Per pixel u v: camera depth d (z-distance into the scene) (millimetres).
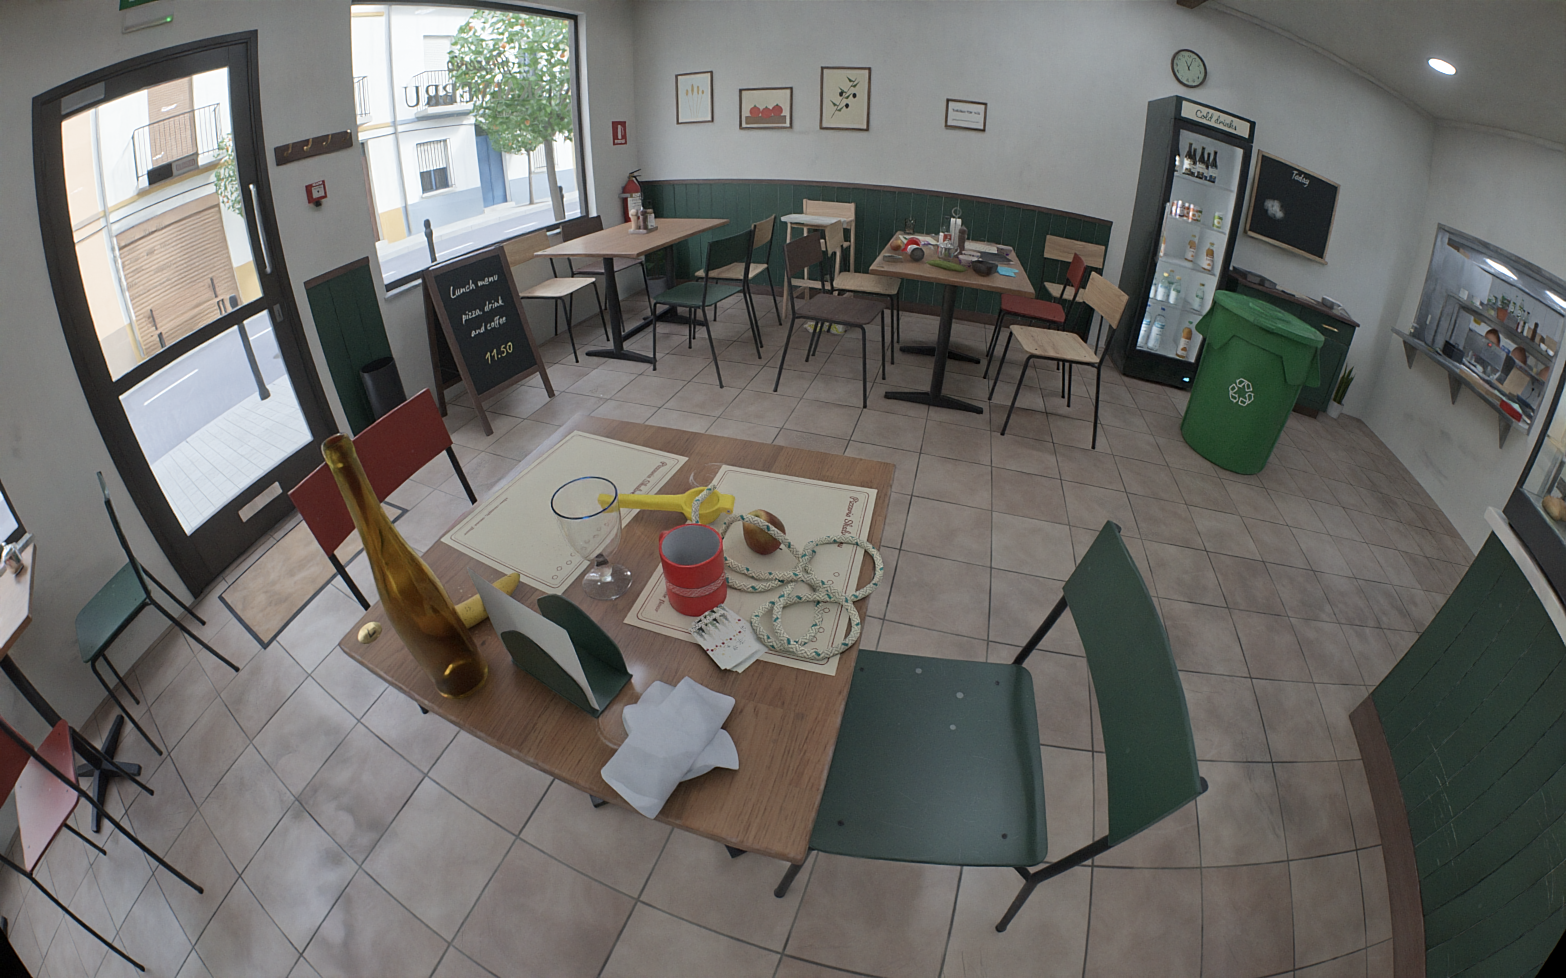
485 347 2436
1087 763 1128
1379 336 2578
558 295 3015
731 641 626
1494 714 369
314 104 1464
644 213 3033
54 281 524
